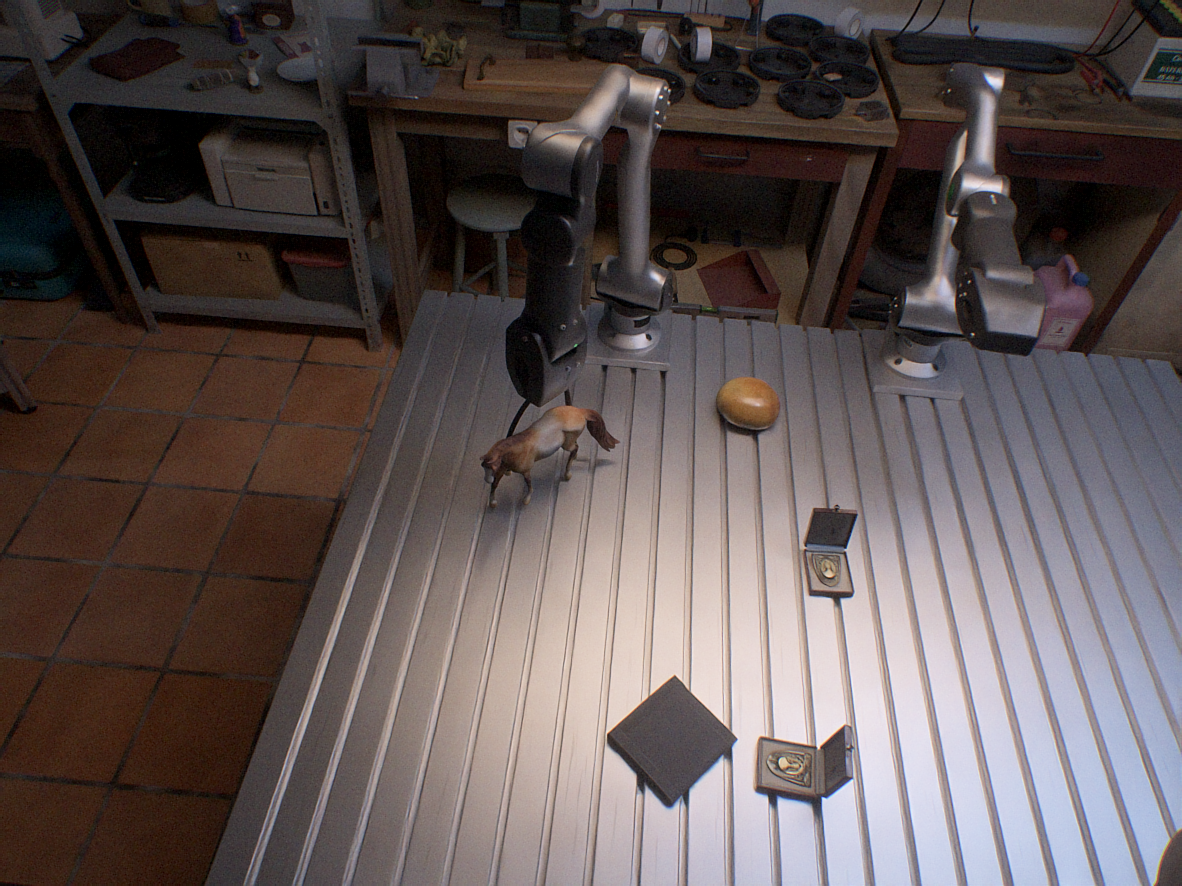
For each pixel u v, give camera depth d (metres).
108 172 2.947
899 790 0.962
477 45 2.203
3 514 2.213
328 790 0.936
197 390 2.544
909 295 1.316
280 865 0.872
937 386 1.376
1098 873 0.904
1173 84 2.138
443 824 0.906
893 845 0.910
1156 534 1.210
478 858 0.885
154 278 2.695
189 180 2.426
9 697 1.883
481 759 0.954
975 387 1.402
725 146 2.074
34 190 2.841
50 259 2.670
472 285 2.938
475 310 1.483
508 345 1.041
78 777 1.773
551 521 1.197
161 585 2.089
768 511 1.209
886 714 1.010
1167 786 0.965
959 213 1.216
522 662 1.036
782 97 2.011
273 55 2.293
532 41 2.232
